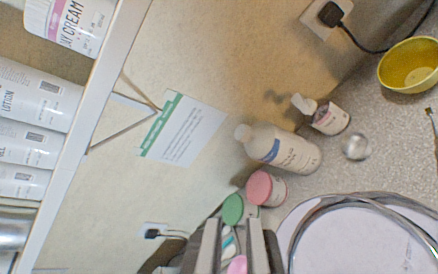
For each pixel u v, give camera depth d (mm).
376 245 339
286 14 465
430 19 484
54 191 330
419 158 430
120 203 713
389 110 495
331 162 564
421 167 424
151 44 437
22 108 326
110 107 499
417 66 470
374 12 512
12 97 315
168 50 452
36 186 427
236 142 668
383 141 487
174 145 612
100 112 269
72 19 253
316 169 586
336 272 371
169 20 418
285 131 528
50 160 394
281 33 488
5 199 589
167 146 608
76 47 279
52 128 365
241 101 577
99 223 752
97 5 261
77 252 828
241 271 655
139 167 635
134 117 530
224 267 746
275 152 499
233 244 737
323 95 635
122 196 695
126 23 218
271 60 524
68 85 349
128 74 463
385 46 543
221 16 436
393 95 498
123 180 652
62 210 668
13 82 310
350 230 373
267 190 593
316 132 623
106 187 653
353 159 525
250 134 485
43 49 398
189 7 413
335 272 372
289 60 536
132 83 477
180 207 809
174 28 429
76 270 908
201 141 627
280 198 618
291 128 689
